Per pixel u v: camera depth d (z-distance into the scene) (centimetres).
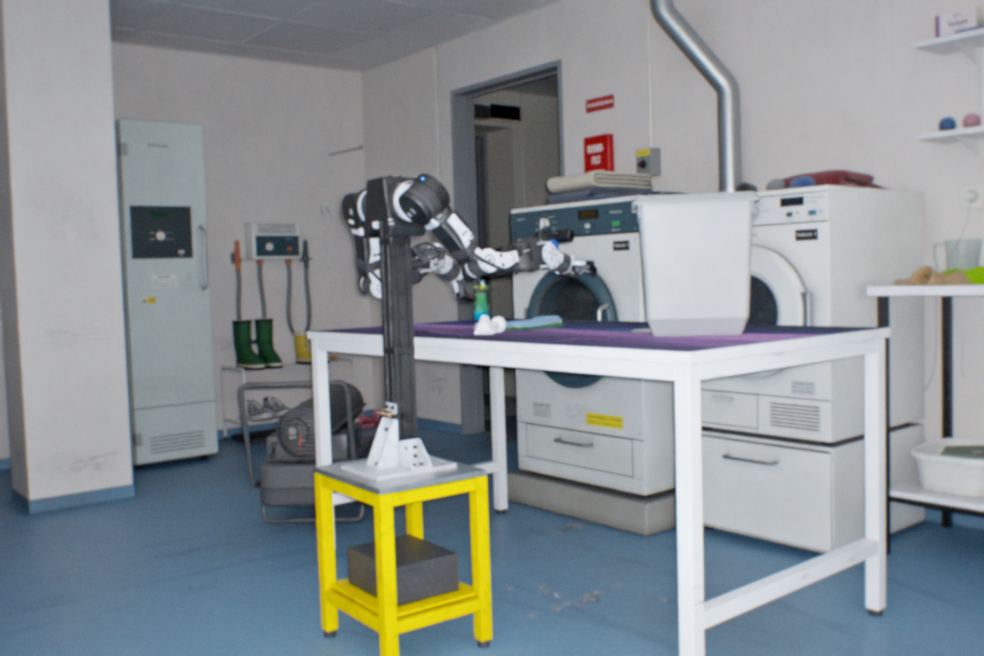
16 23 395.1
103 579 310.0
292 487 362.0
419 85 589.7
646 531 341.4
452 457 503.3
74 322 413.4
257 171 596.5
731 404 330.0
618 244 349.0
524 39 510.4
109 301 422.8
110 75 420.6
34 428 403.7
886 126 353.5
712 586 285.3
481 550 242.0
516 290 396.2
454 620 264.4
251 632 259.5
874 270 315.4
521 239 250.7
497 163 745.9
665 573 299.2
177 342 500.9
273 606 280.0
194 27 514.0
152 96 553.0
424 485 231.2
